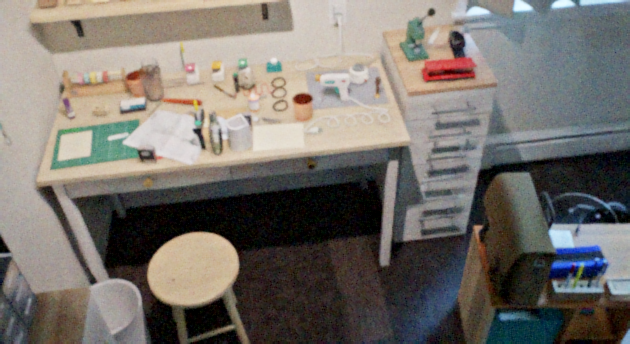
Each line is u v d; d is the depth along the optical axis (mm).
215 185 2934
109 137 2159
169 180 2127
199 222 2869
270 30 2403
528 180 2000
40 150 2126
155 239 2799
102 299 2326
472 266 2239
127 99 2295
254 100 2213
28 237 1940
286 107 2254
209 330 2438
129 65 2424
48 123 2235
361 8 2392
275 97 2299
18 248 1856
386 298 2528
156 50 2394
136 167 2042
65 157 2084
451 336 2390
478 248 2142
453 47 2330
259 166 2141
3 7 1948
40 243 2032
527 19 2522
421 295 2535
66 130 2194
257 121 2206
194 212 2917
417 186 2496
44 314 1504
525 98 2836
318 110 2246
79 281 2379
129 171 2030
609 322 2137
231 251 2153
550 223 1847
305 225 2838
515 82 2761
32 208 1998
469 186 2540
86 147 2120
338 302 2520
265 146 2099
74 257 2352
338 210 2902
